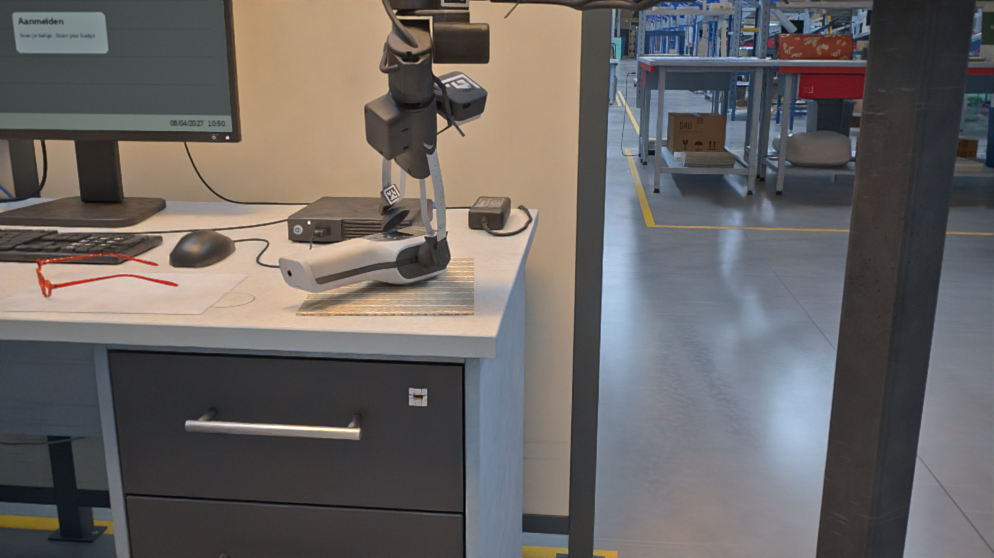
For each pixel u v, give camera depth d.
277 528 1.004
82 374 1.662
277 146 1.647
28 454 1.865
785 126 6.141
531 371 1.705
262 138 1.646
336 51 1.593
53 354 1.657
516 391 1.442
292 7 1.582
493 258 1.205
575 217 1.623
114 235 1.246
